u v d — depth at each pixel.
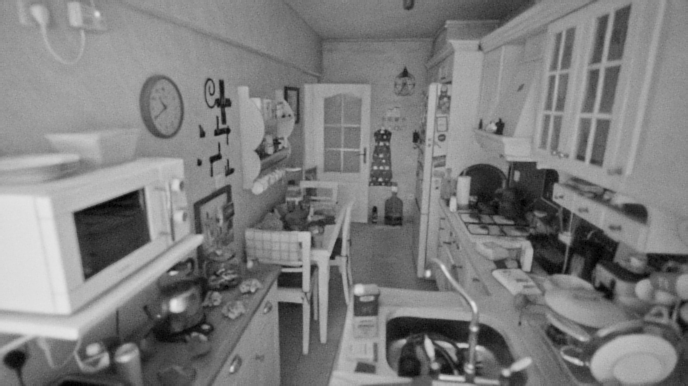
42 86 1.000
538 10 1.816
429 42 4.663
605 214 1.484
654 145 1.055
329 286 3.434
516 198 2.549
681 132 0.961
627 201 1.256
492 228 2.482
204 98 1.900
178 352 1.296
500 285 1.718
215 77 2.014
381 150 5.021
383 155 5.027
